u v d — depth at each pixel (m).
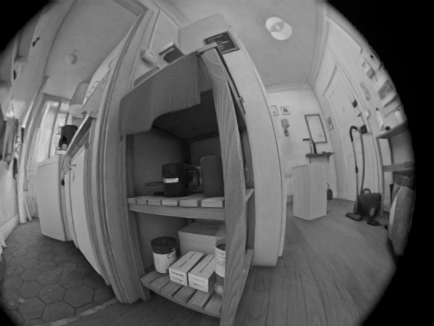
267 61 1.451
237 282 0.200
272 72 1.695
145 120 0.300
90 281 0.413
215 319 0.272
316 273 0.317
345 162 1.178
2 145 0.312
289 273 0.410
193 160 0.775
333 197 1.554
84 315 0.199
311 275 0.324
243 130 0.570
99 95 1.162
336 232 0.548
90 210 0.443
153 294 0.416
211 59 0.232
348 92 0.603
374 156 0.442
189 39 0.802
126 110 0.328
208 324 0.253
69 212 0.656
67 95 1.706
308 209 1.003
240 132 0.628
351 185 1.037
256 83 0.559
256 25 0.778
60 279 0.332
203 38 0.724
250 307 0.295
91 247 0.415
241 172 0.210
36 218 1.177
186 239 0.520
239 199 0.210
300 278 0.343
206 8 0.640
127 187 0.391
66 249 0.656
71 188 0.608
